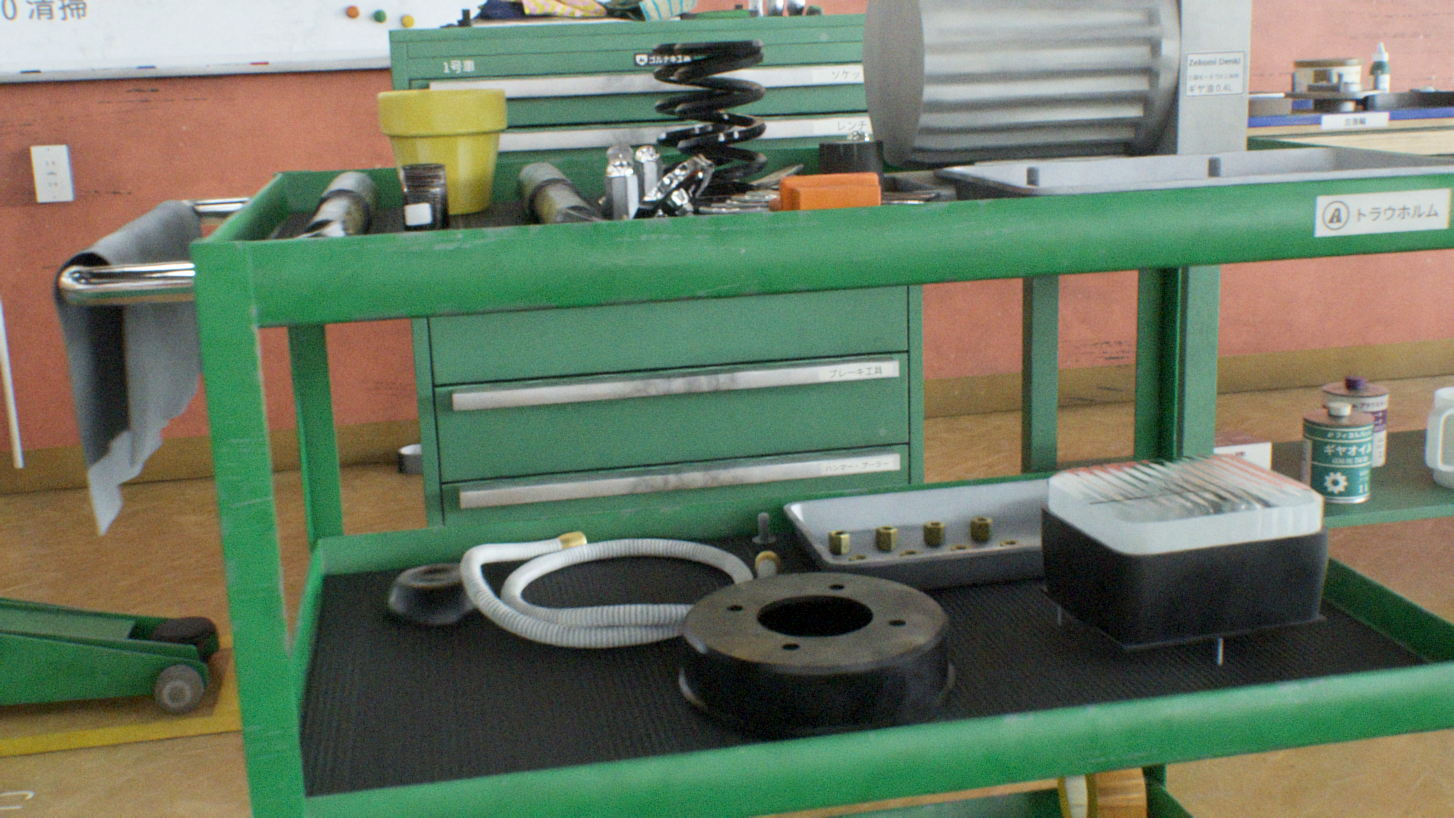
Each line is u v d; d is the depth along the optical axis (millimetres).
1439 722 1033
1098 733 985
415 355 2150
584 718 1070
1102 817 1432
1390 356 4196
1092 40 1165
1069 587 1157
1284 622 1116
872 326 2267
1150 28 1172
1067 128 1202
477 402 2145
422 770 1001
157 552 3117
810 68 2138
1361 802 1947
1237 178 954
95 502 941
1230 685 1085
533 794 921
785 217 878
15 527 3322
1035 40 1156
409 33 2061
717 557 1356
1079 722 981
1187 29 1171
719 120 1204
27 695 2325
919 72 1154
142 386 924
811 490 2302
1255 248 937
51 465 3591
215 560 3054
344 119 3557
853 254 890
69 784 2125
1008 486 1460
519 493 2183
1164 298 1492
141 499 3500
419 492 3474
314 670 1171
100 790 2104
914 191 1179
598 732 1047
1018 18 1158
